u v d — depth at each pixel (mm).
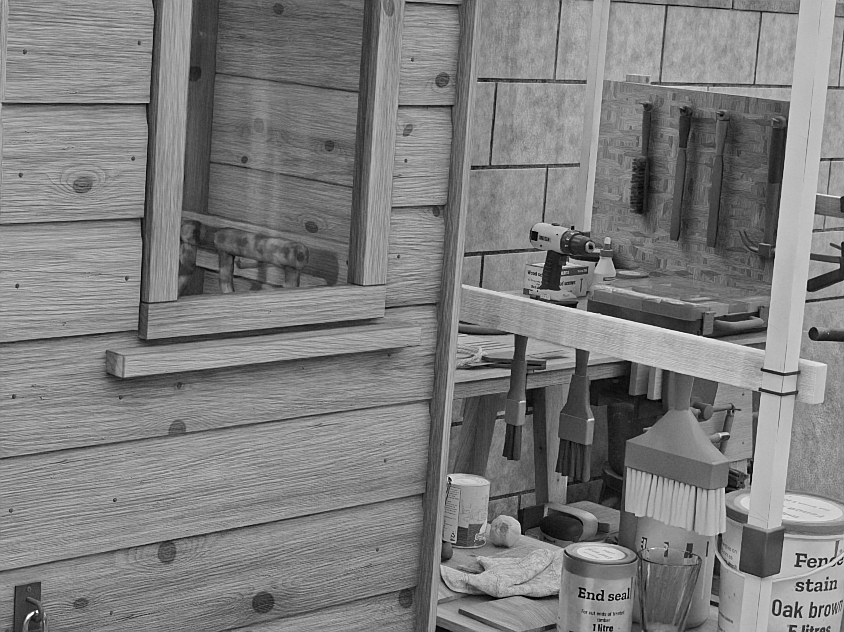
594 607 2710
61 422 2088
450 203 2437
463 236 2439
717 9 5784
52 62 2005
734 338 4477
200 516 2246
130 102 2081
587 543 2787
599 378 4158
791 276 2338
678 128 4857
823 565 2650
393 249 2390
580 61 5400
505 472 5466
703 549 2837
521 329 2685
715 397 4266
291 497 2340
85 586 2147
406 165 2381
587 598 2711
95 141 2058
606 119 5013
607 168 5021
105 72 2053
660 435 2570
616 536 4753
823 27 2294
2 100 1976
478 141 5169
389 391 2426
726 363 2451
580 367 2671
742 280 4754
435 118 2408
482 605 2849
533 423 5009
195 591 2259
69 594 2133
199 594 2264
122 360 2096
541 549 3017
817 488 6254
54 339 2071
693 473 2533
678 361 2503
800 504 2747
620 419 5450
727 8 5808
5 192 1992
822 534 2646
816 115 2314
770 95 6040
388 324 2390
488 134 5191
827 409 6342
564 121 5394
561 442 2704
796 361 2370
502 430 5427
